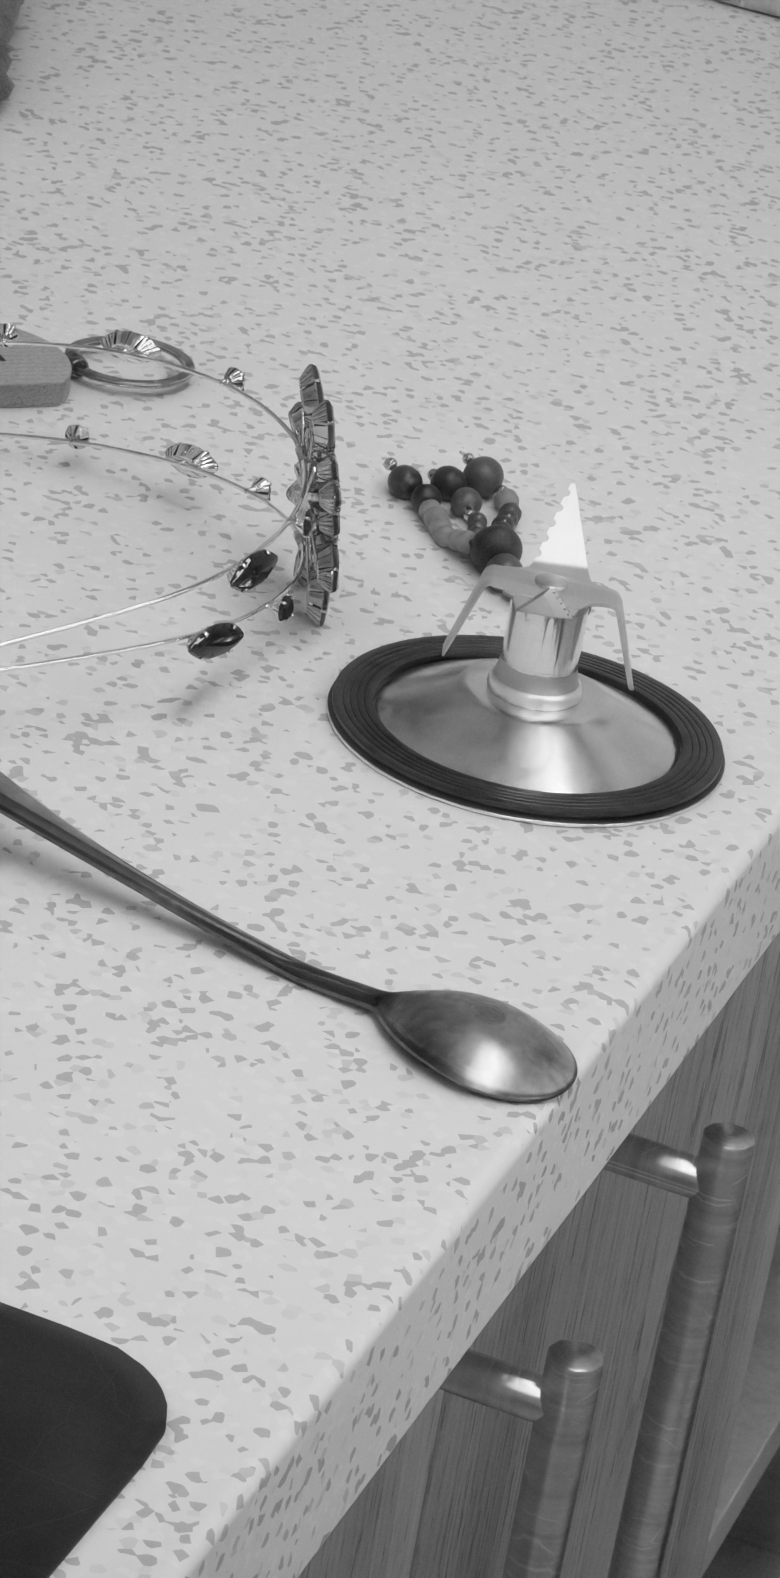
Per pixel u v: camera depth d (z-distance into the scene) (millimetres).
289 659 861
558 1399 782
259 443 962
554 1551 797
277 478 945
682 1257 873
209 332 1020
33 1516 591
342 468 956
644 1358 1043
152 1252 659
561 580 832
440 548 923
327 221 1105
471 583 909
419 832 800
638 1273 1004
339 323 1039
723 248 1134
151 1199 672
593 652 886
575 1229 922
